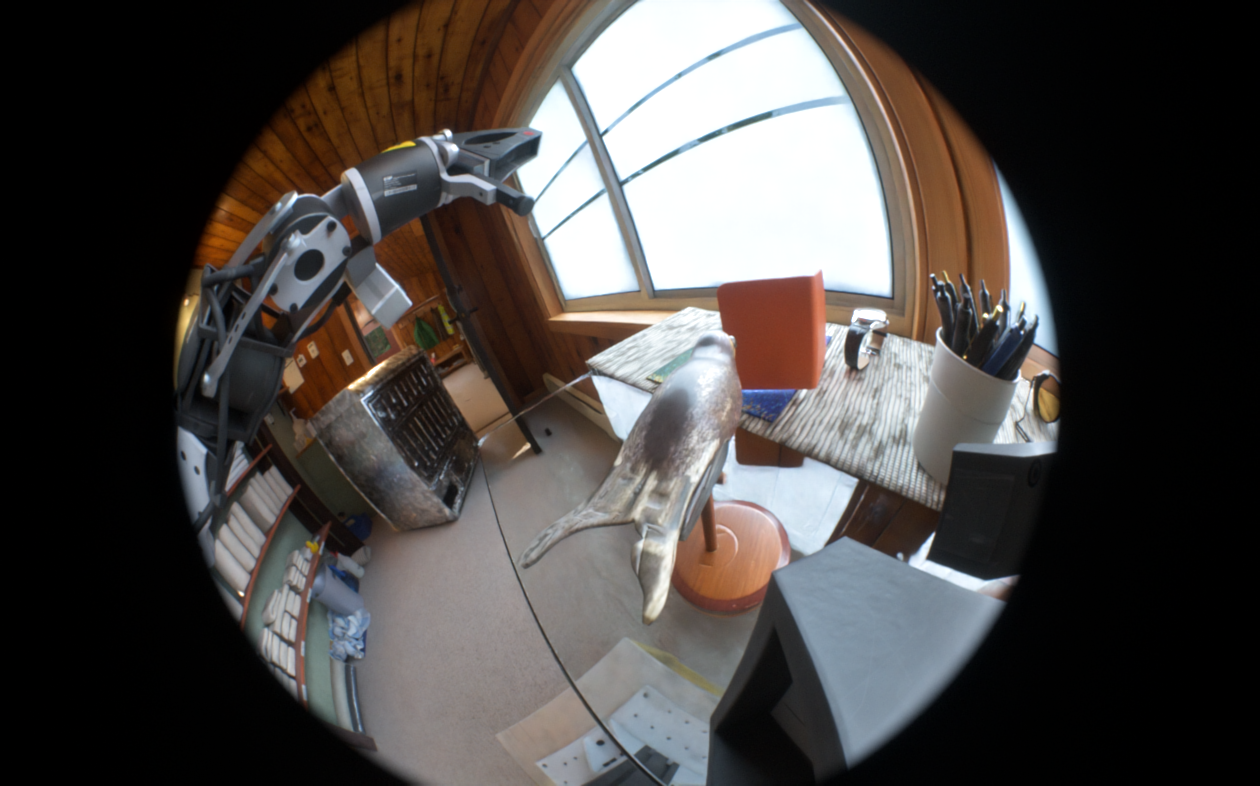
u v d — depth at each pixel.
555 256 1.267
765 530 0.113
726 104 0.302
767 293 0.194
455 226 1.622
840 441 0.159
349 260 0.091
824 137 0.218
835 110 0.155
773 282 0.186
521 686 0.465
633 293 0.926
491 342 2.081
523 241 1.278
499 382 1.348
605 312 1.095
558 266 1.303
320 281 0.071
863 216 0.264
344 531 1.023
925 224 0.124
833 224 0.326
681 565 0.114
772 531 0.110
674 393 0.067
